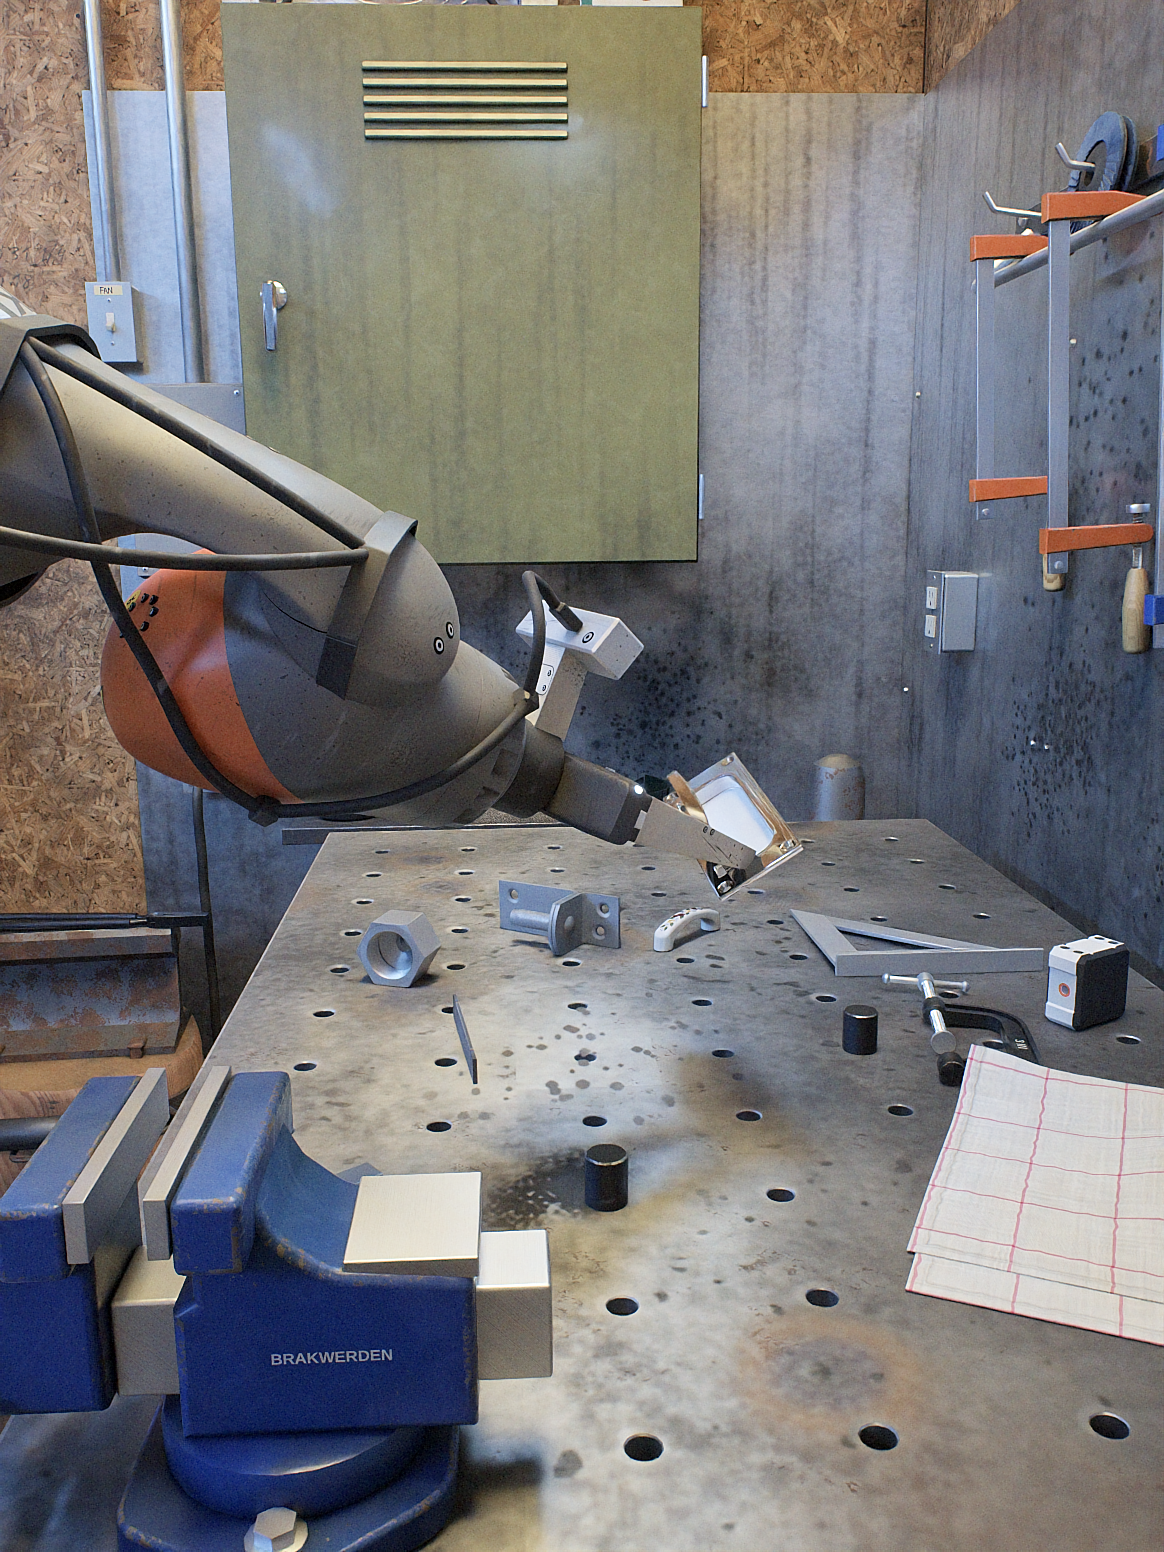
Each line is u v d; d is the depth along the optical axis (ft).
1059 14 4.840
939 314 6.232
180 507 1.831
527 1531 1.672
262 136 5.422
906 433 6.702
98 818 6.888
